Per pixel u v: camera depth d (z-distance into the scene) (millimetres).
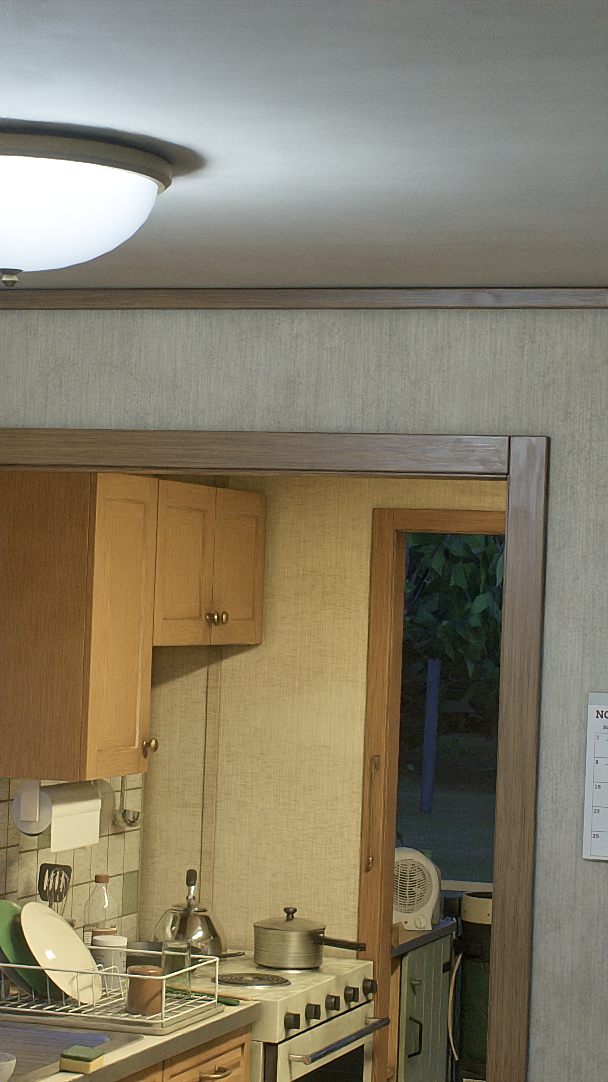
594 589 3627
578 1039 3616
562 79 2207
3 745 5804
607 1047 3603
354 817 6759
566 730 3634
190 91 2319
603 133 2451
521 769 3641
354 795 6761
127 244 3359
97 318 3880
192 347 3830
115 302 3852
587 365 3639
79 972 5537
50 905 6014
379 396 3735
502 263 3412
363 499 6776
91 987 5702
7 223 2576
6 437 3909
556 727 3639
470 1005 8338
